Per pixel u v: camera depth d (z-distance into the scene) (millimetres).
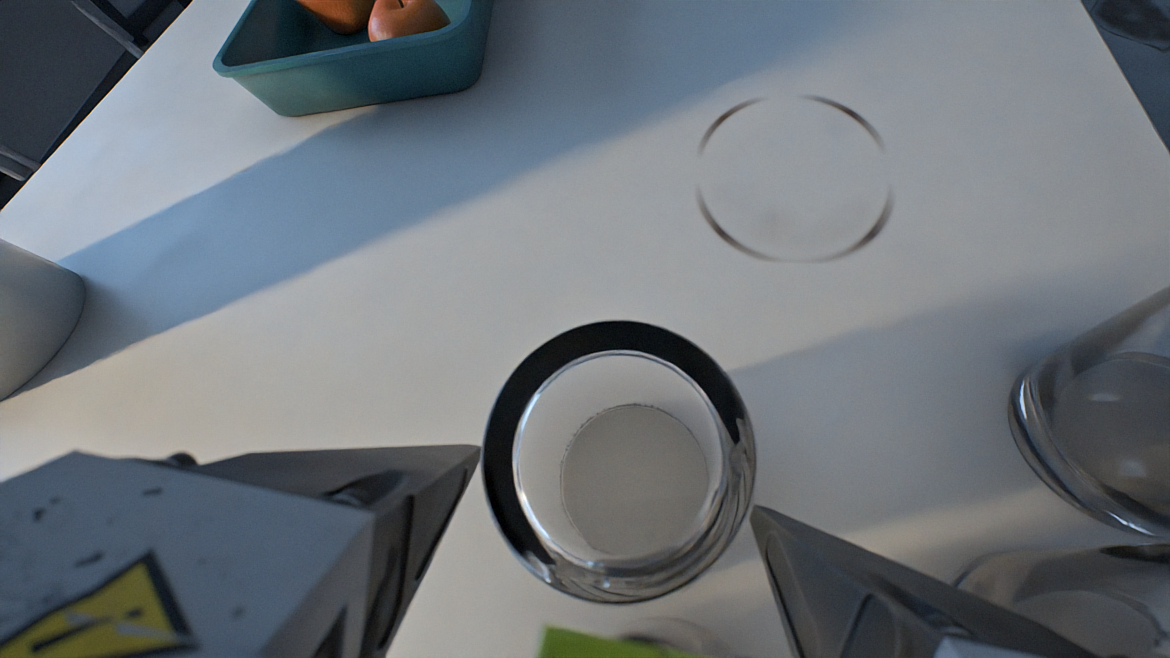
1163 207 209
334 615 54
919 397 189
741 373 206
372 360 243
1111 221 210
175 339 274
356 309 261
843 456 183
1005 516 165
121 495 55
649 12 348
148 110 407
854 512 174
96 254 324
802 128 268
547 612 176
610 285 240
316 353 251
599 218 262
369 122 343
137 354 273
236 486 60
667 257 242
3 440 260
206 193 336
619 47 334
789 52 300
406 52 305
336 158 329
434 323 247
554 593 178
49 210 360
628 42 335
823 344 206
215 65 321
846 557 91
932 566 162
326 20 382
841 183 245
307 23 406
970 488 171
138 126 397
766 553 111
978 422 181
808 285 221
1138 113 234
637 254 246
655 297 232
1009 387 185
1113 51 1178
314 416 233
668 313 226
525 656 170
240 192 330
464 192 291
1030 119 244
